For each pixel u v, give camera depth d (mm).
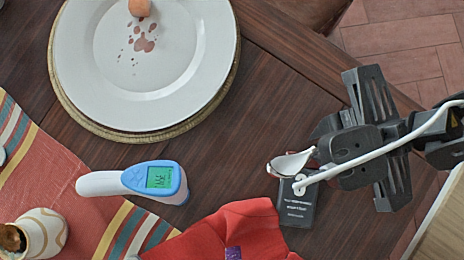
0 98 525
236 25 532
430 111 313
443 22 1318
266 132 519
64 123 522
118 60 520
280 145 517
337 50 532
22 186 511
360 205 507
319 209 507
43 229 433
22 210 507
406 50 1305
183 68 518
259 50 532
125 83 516
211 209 508
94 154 517
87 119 518
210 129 520
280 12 539
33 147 517
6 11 543
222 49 509
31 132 519
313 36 534
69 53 511
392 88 525
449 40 1309
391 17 1319
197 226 495
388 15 1320
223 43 510
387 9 1323
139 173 442
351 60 530
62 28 512
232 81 524
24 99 526
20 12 542
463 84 1290
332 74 528
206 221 501
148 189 432
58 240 454
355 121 364
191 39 523
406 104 522
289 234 503
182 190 445
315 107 523
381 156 283
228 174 513
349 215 505
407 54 1303
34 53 534
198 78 508
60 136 520
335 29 1314
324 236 502
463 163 695
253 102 524
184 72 518
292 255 490
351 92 361
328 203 507
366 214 505
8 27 539
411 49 1305
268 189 510
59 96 522
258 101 524
